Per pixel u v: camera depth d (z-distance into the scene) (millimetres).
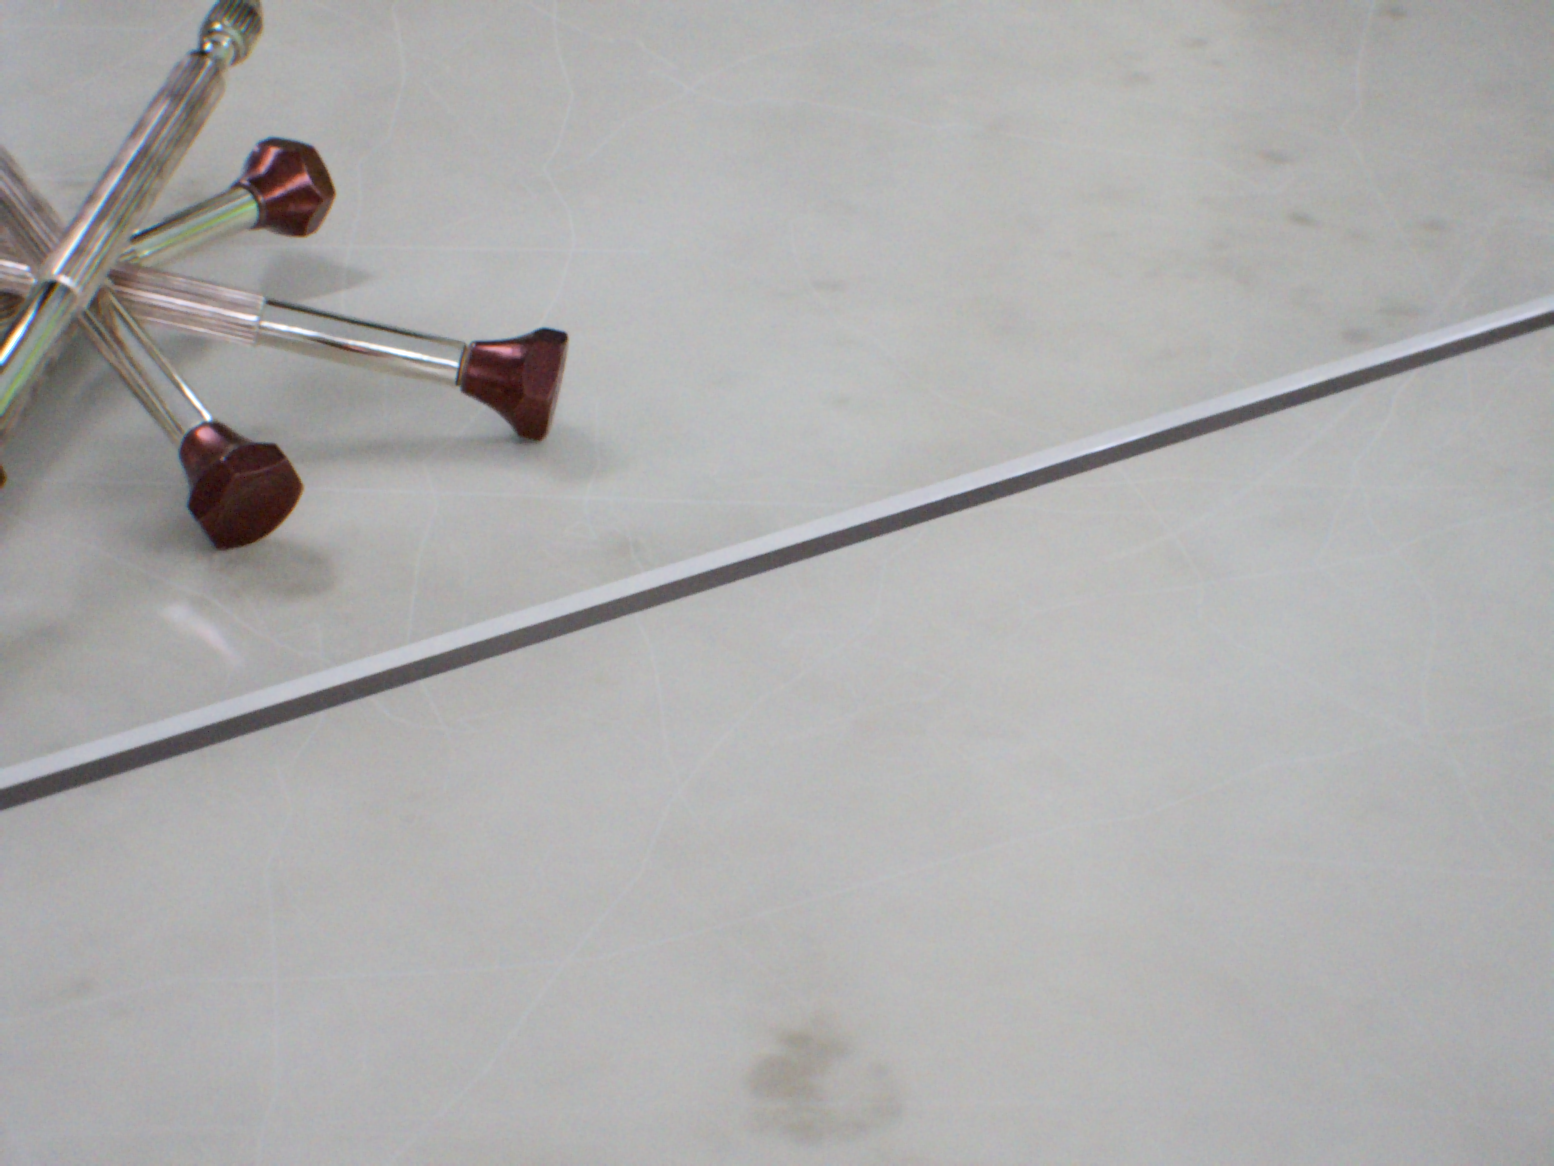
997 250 403
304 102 438
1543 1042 269
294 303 384
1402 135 440
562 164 422
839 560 335
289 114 434
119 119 431
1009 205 415
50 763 300
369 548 335
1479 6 484
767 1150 255
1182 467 355
